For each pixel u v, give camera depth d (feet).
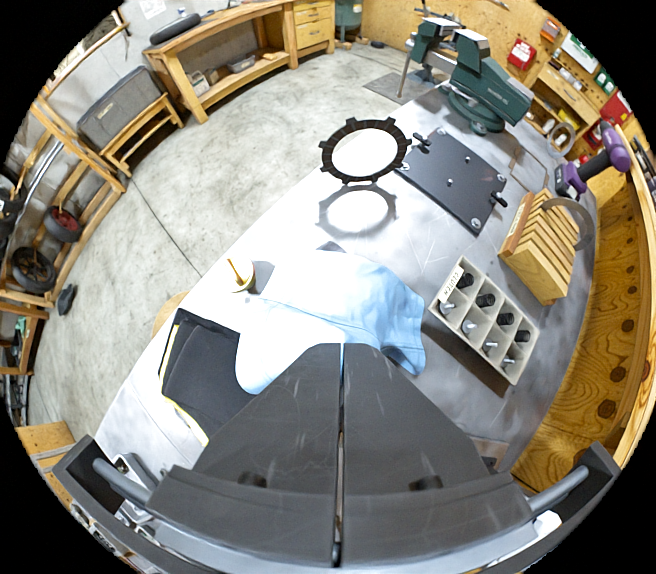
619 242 0.763
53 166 2.644
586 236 0.698
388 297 0.695
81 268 4.146
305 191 1.091
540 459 0.617
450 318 0.905
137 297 3.951
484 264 0.999
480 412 0.831
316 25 4.477
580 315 0.919
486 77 0.928
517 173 1.157
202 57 4.337
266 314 0.501
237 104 5.315
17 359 2.423
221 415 0.752
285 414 0.181
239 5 3.051
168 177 4.685
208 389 0.774
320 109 5.125
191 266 4.098
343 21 5.048
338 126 4.937
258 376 0.367
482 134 1.209
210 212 4.378
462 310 0.874
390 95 5.307
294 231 1.039
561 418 0.680
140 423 0.808
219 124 5.097
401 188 1.096
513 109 0.977
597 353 0.678
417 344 0.846
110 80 2.576
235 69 4.658
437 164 1.111
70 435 2.808
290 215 1.059
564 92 2.670
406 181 1.107
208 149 4.853
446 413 0.839
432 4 3.494
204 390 0.772
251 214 4.341
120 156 4.249
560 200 0.733
